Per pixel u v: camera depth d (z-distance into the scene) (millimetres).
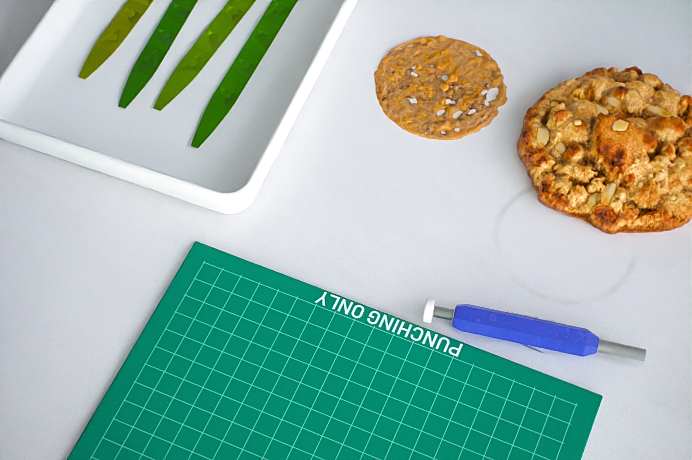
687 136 633
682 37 682
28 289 594
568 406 559
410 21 688
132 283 596
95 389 566
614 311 589
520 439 551
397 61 671
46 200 622
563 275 600
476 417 556
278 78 662
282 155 638
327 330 580
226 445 549
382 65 669
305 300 588
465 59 672
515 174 632
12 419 558
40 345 578
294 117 639
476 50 677
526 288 596
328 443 549
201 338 577
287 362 571
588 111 629
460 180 630
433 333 579
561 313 588
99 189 626
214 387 564
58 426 556
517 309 590
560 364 574
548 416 557
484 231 613
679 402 564
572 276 600
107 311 588
